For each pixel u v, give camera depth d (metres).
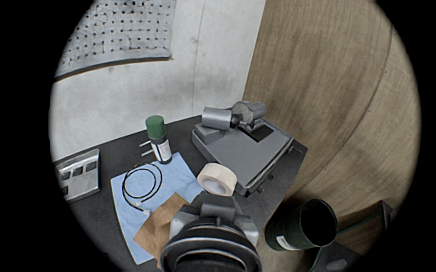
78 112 0.203
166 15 0.306
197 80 0.619
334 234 0.378
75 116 0.193
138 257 0.101
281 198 0.362
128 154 0.360
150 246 0.139
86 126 0.251
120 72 0.304
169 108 0.579
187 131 0.590
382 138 0.320
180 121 0.653
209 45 0.542
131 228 0.159
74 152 0.208
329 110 0.551
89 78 0.204
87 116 0.246
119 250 0.086
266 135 0.607
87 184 0.167
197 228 0.052
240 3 0.476
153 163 0.372
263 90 0.853
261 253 0.622
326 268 0.293
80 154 0.226
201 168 0.420
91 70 0.199
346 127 0.491
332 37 0.399
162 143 0.331
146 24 0.268
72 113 0.177
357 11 0.213
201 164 0.436
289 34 0.570
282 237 0.566
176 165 0.399
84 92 0.205
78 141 0.225
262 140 0.587
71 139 0.189
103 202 0.167
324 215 0.582
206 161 0.455
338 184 0.563
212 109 0.452
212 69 0.650
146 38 0.303
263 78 0.821
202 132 0.453
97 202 0.153
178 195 0.301
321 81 0.541
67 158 0.162
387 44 0.169
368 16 0.179
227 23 0.522
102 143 0.337
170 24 0.334
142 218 0.199
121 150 0.360
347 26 0.306
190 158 0.448
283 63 0.675
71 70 0.118
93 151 0.260
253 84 0.901
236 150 0.488
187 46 0.465
